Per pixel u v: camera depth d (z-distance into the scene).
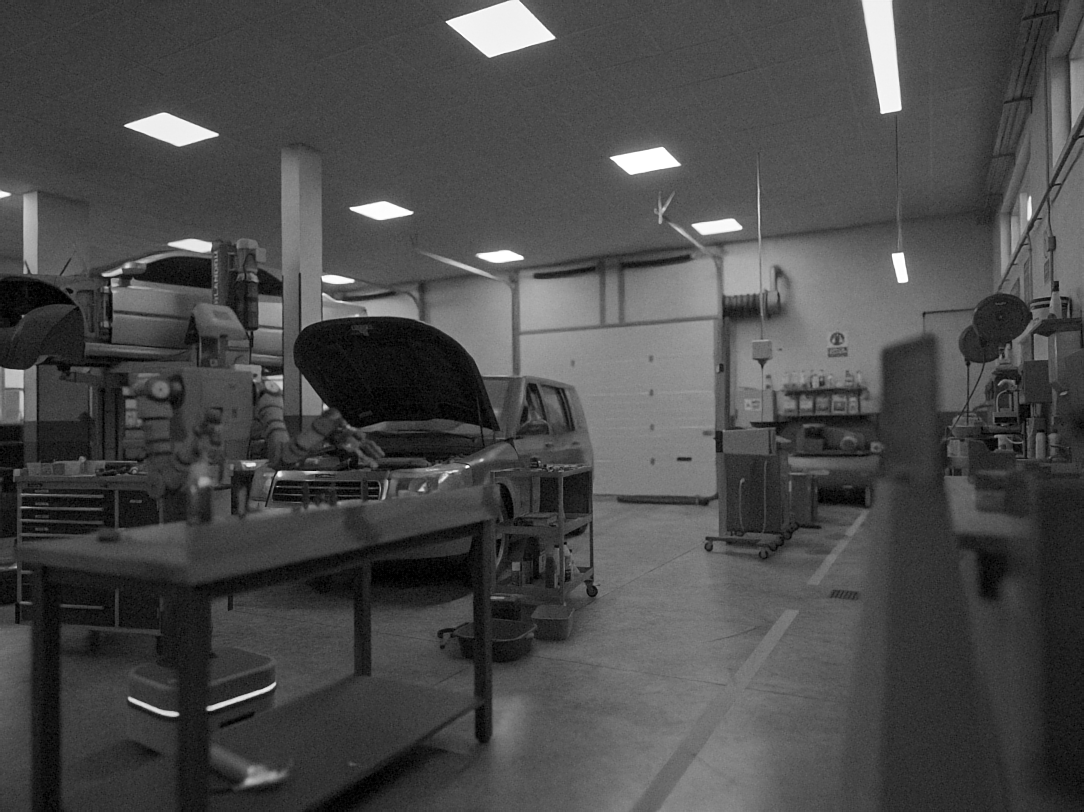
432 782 2.409
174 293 7.249
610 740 2.713
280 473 5.108
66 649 3.944
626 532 8.026
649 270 12.119
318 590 5.315
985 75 6.088
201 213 9.640
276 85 6.106
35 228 8.650
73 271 8.987
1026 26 4.870
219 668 2.774
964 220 10.033
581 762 2.538
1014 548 1.621
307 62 5.728
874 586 1.327
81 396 9.041
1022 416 5.478
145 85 6.076
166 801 1.966
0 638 4.174
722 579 5.519
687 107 6.622
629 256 12.285
